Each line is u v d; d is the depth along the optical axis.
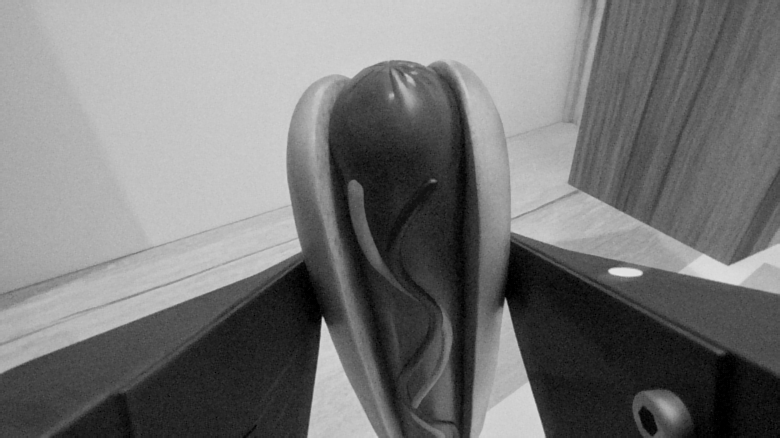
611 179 0.442
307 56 0.431
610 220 0.428
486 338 0.095
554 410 0.073
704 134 0.340
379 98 0.057
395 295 0.081
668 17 0.343
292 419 0.075
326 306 0.085
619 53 0.394
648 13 0.357
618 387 0.050
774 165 0.300
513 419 0.242
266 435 0.064
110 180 0.384
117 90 0.356
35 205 0.362
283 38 0.410
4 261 0.368
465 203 0.073
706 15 0.316
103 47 0.337
